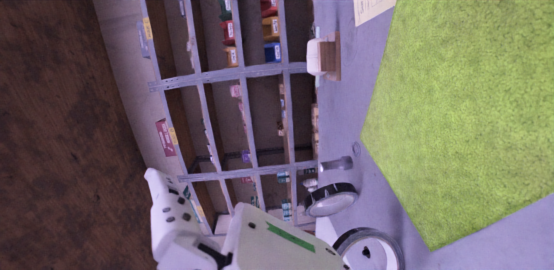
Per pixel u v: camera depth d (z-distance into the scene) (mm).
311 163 1683
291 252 79
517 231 82
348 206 336
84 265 972
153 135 1793
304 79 1794
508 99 82
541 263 70
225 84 1712
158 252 54
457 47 107
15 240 656
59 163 941
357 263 329
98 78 1312
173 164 1954
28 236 712
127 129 1659
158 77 1225
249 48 1614
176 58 1546
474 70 98
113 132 1460
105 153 1341
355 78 282
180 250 53
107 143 1375
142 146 1819
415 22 139
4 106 680
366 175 284
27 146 771
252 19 1513
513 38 74
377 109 228
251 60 1660
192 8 1195
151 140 1810
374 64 224
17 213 686
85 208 1076
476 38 93
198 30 1332
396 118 192
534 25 65
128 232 1446
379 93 218
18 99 742
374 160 249
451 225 125
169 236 56
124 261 1316
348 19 264
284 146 1954
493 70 87
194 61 1227
